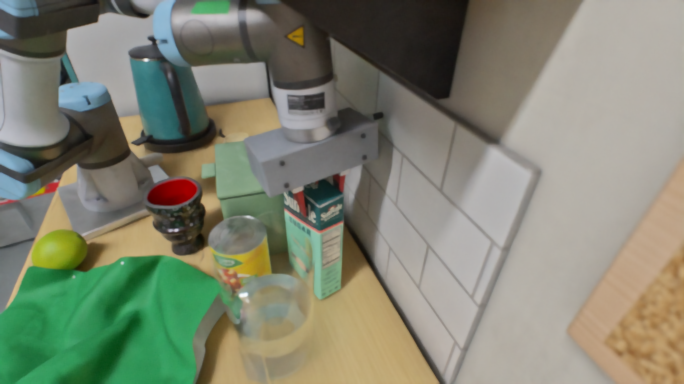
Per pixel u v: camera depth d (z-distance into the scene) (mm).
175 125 827
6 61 394
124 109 1024
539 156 248
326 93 349
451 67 307
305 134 364
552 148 237
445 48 295
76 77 943
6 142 450
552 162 239
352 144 391
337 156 389
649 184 187
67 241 530
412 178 400
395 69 290
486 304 337
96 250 596
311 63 326
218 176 527
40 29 369
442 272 380
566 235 240
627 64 186
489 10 263
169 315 444
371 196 524
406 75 296
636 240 181
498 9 256
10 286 1643
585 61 206
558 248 249
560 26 215
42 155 482
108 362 429
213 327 481
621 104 192
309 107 347
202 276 501
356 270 562
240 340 385
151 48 775
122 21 908
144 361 442
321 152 377
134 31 928
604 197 211
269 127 964
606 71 196
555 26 218
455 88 316
